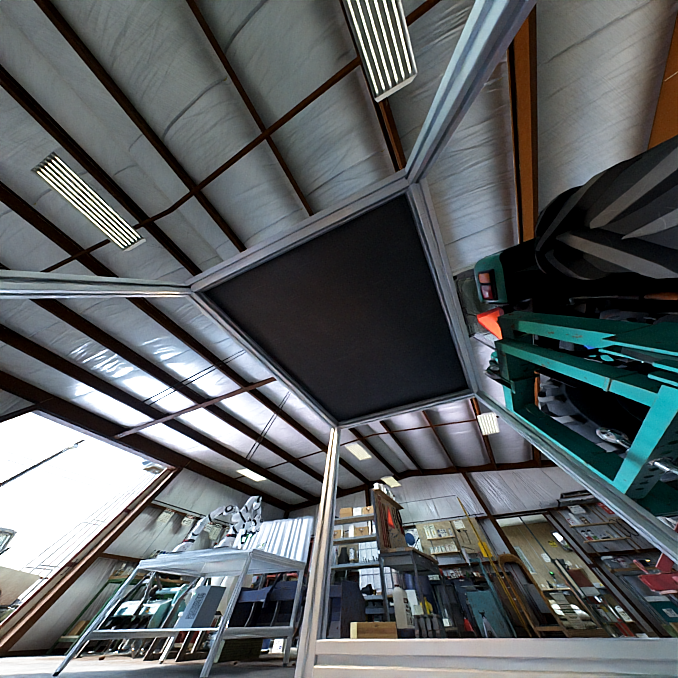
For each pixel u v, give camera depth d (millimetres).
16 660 2458
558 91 1952
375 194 406
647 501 499
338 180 2511
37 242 2894
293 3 1775
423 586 3586
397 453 7059
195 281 496
